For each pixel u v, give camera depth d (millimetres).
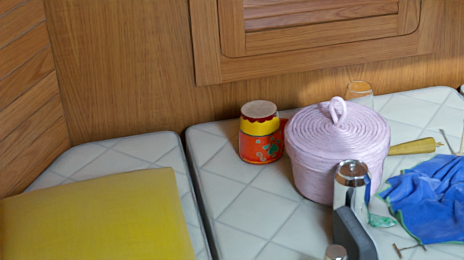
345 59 1645
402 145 1469
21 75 1356
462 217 1269
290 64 1607
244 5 1512
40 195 1215
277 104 1663
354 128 1336
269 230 1281
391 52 1674
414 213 1285
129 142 1536
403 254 1222
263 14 1535
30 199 1208
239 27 1527
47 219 1137
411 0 1624
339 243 1204
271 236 1267
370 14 1613
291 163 1457
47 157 1474
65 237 1096
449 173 1363
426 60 1732
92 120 1541
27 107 1387
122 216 1141
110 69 1498
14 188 1381
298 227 1287
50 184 1403
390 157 1476
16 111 1355
